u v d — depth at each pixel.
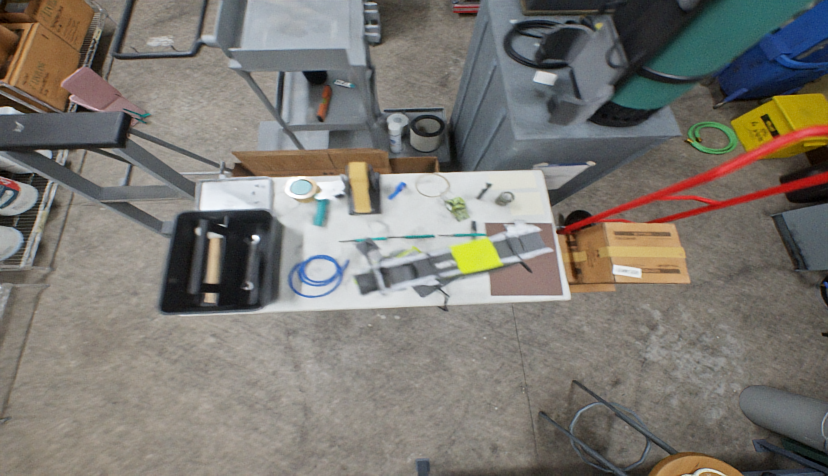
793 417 1.223
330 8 0.953
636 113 0.788
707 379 1.456
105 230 1.635
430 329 1.505
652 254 0.923
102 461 1.313
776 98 1.674
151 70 1.976
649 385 1.443
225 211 0.794
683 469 0.820
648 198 0.706
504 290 0.845
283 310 0.823
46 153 1.580
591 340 1.502
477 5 2.072
